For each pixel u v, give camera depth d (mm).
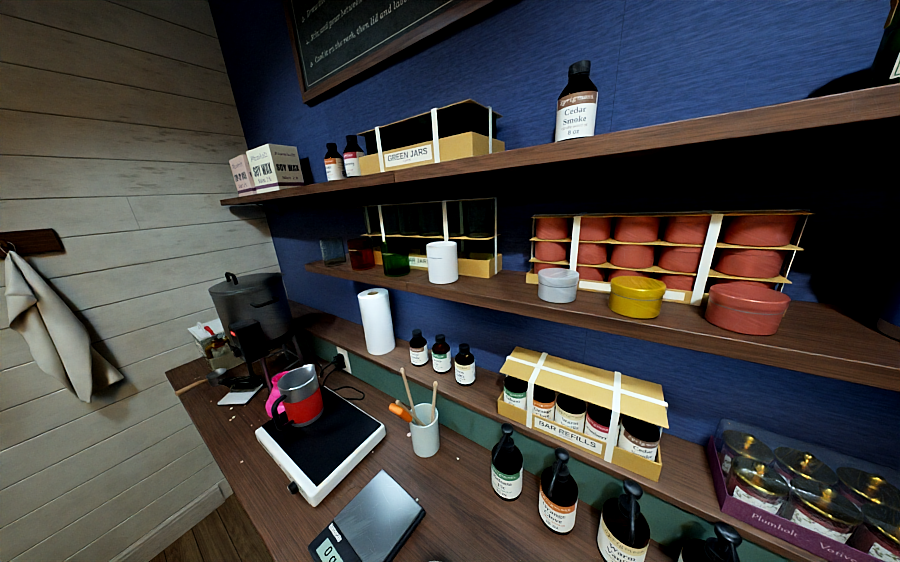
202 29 1200
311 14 835
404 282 671
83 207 997
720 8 386
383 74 762
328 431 771
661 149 337
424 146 537
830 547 374
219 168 1309
